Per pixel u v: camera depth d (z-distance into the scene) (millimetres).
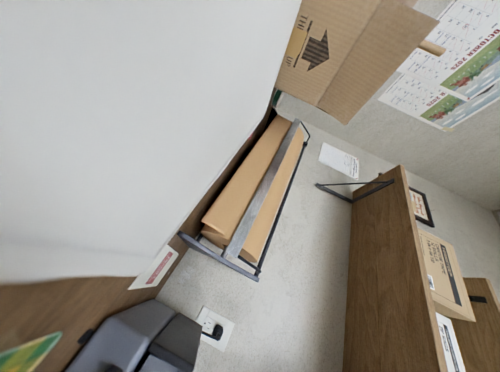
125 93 81
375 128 987
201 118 160
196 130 162
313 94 405
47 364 172
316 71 365
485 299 545
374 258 540
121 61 73
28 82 52
